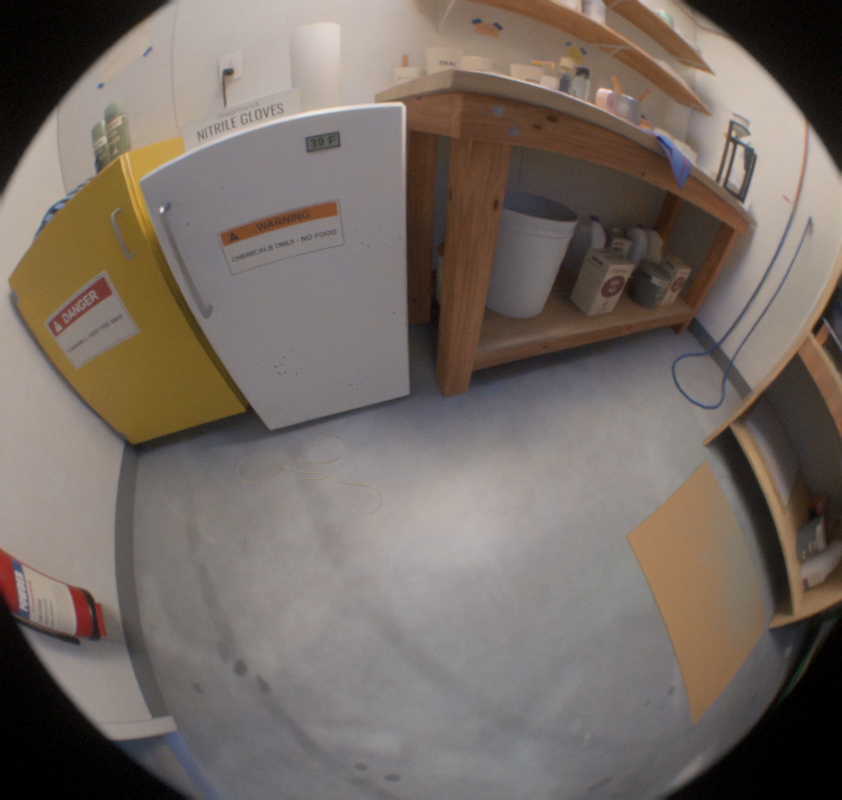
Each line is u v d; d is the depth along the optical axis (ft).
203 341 2.033
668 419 3.158
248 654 1.562
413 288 3.537
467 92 0.927
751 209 1.976
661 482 2.633
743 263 2.670
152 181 0.787
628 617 1.797
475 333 2.609
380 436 2.987
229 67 1.003
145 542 1.975
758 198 1.695
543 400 3.304
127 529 1.910
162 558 1.929
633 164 1.377
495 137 1.170
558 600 2.009
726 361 3.676
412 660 1.727
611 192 3.520
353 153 1.213
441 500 2.606
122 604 1.254
